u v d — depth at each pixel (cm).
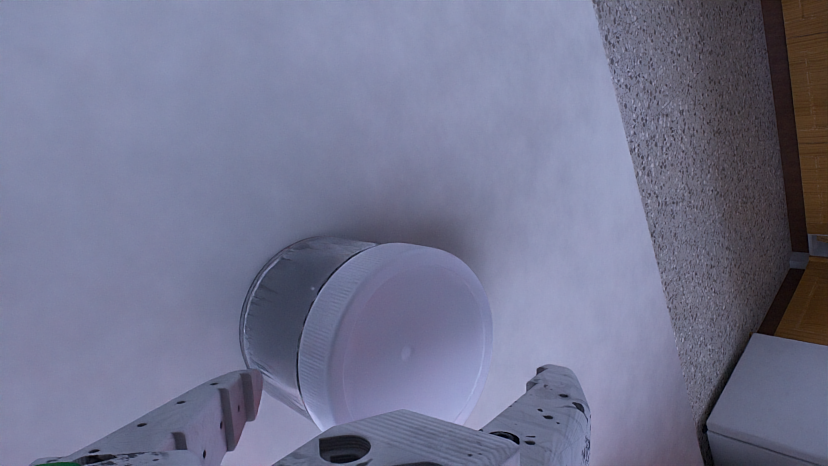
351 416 12.6
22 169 12.5
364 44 18.5
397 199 19.9
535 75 24.6
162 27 14.3
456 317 14.7
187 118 14.9
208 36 15.1
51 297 13.1
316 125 17.6
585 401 10.0
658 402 35.1
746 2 236.6
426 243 21.0
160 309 14.8
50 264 13.0
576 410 9.5
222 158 15.6
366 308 12.7
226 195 15.8
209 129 15.3
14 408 12.7
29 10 12.4
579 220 27.7
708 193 221.6
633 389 32.7
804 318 261.0
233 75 15.7
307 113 17.3
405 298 13.5
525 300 25.2
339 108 18.1
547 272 26.2
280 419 17.4
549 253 26.2
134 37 13.9
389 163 19.6
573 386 10.6
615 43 168.2
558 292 26.9
